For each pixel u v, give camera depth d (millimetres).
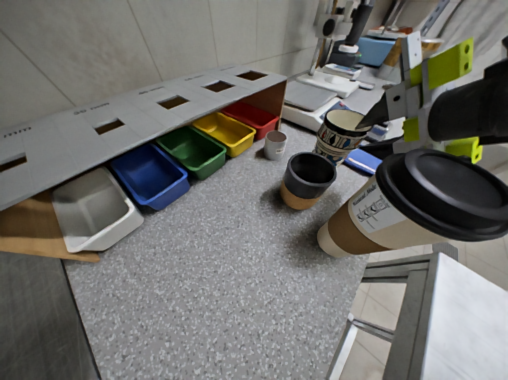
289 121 451
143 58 296
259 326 168
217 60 415
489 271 995
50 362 145
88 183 257
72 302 176
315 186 189
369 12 425
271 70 607
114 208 256
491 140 126
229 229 239
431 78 131
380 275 341
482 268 1006
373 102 559
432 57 125
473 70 1212
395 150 193
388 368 192
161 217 249
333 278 198
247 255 215
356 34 466
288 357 152
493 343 174
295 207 249
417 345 181
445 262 232
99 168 258
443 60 120
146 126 178
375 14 1119
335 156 257
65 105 253
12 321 163
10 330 159
